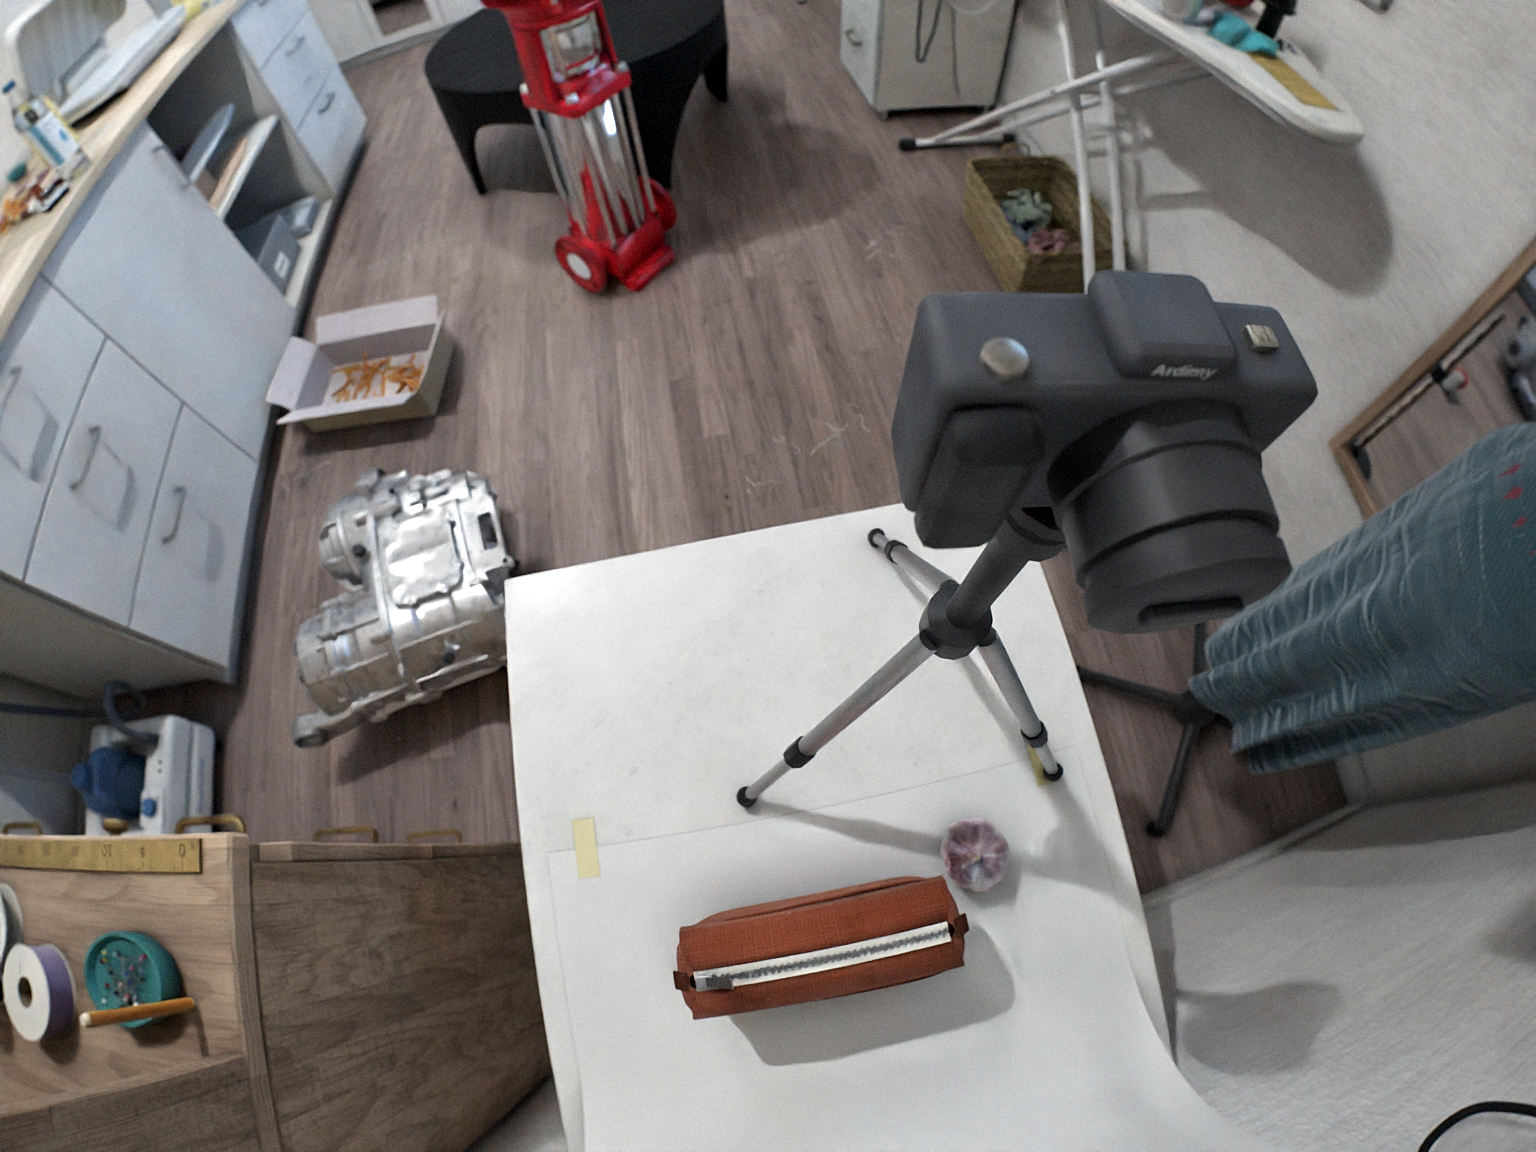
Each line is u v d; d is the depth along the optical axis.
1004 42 1.753
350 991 0.446
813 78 2.180
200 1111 0.253
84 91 0.989
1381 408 0.884
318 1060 0.376
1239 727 0.806
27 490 0.770
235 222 1.896
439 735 1.280
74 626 0.904
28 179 0.971
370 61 2.697
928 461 0.166
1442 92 0.556
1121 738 1.191
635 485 1.485
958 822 0.485
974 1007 0.446
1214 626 1.264
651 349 1.646
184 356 1.216
